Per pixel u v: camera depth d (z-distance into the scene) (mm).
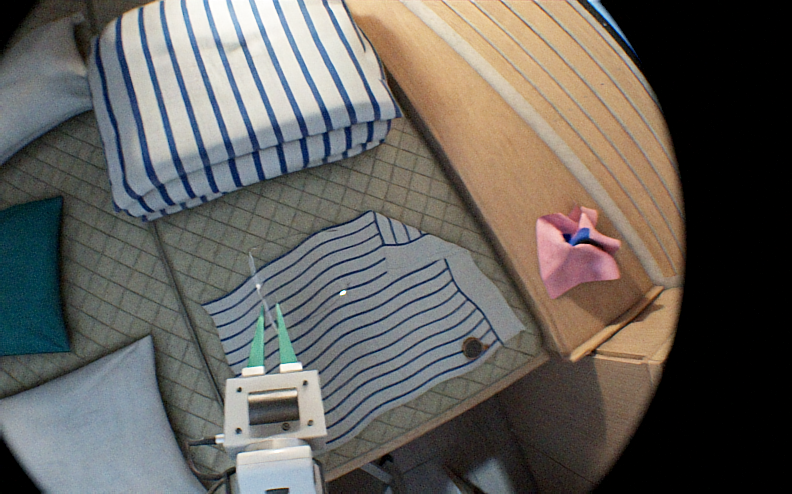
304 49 645
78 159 796
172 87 614
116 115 608
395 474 1165
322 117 616
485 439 1347
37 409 575
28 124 720
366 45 686
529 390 1049
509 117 832
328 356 710
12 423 558
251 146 617
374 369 700
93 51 635
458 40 838
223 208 771
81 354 712
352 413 689
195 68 625
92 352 711
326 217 770
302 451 257
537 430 1088
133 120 597
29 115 711
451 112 832
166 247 764
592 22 516
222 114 613
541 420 1036
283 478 248
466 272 742
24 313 625
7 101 678
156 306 734
